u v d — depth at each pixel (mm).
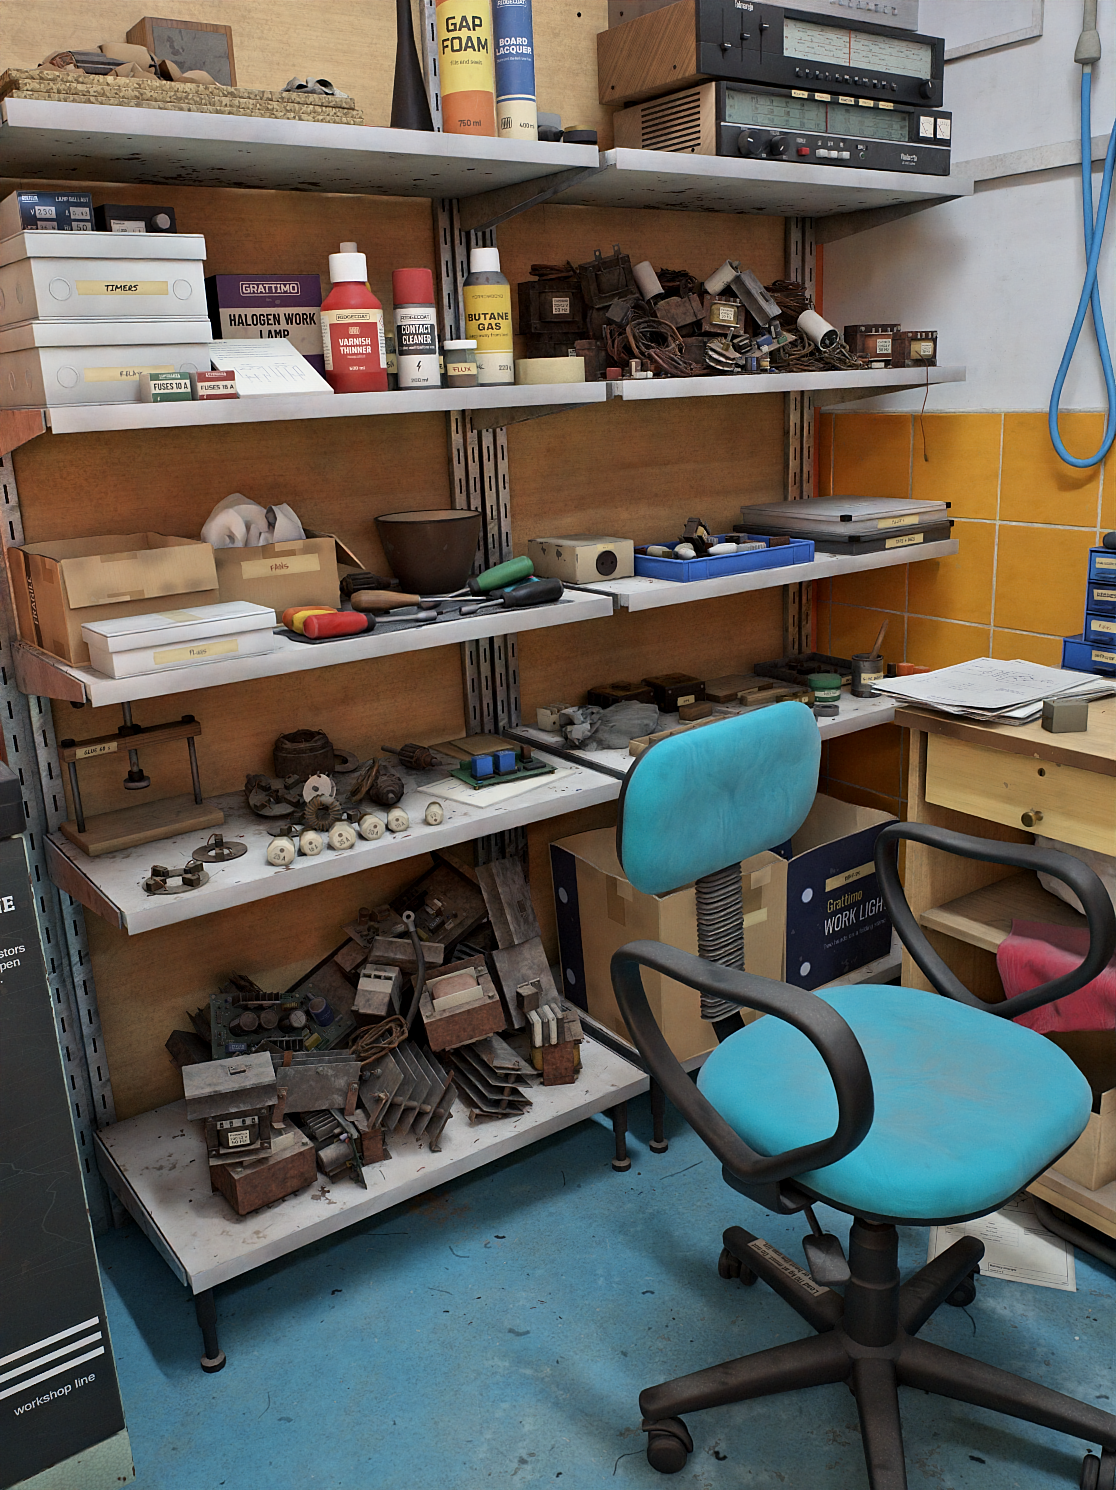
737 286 2092
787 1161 1250
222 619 1549
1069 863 1496
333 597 1804
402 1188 1810
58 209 1452
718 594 2023
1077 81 2074
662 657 2500
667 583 1999
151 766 1930
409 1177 1825
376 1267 1920
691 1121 1353
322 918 2162
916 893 1973
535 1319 1799
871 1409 1463
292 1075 1783
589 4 2111
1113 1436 1446
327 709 2088
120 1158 1899
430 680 2194
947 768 1866
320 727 2087
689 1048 2099
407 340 1659
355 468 2031
